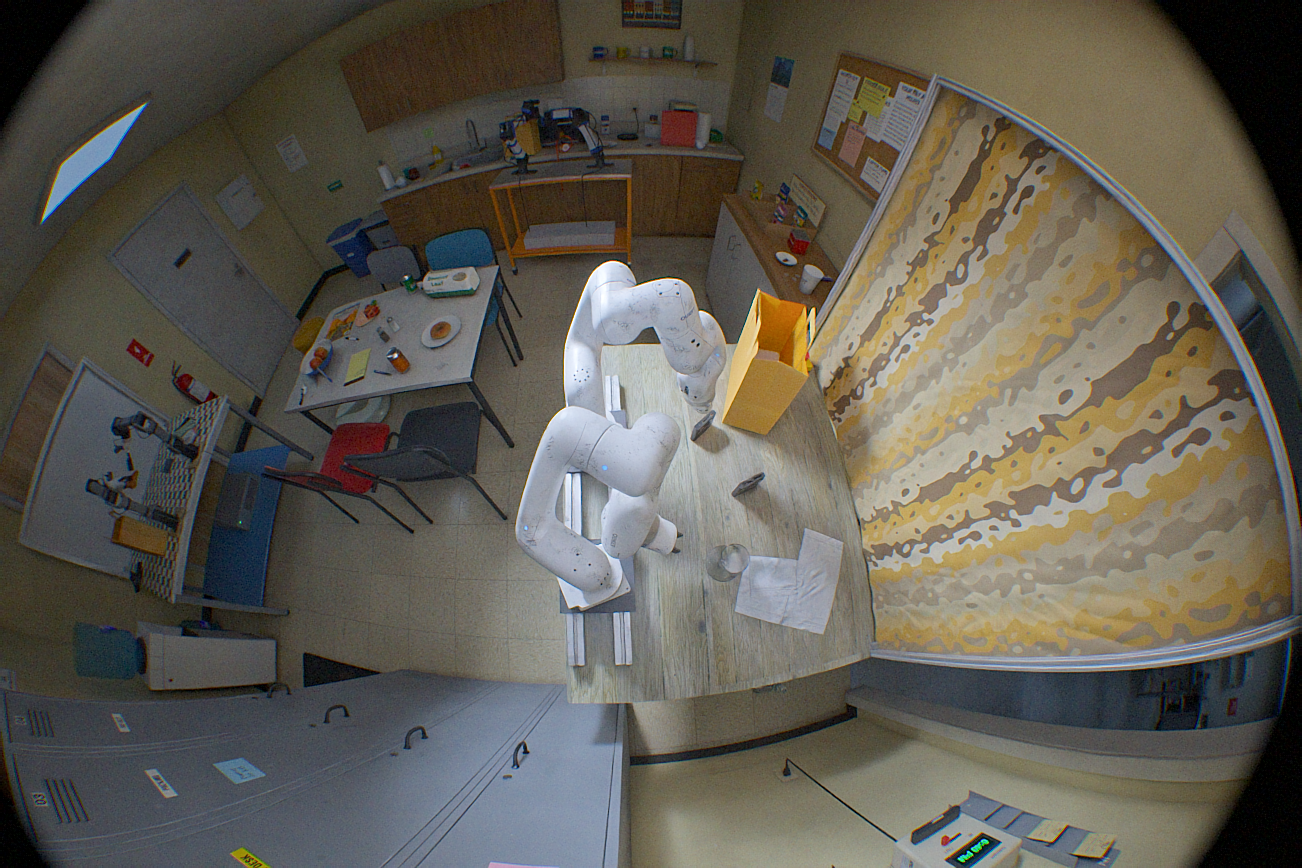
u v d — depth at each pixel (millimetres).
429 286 1374
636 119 2058
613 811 405
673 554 835
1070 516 233
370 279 2793
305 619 1477
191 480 914
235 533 1452
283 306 2329
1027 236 233
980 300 375
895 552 684
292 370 2328
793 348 840
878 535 752
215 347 1575
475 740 686
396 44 941
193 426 1017
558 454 467
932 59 337
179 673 600
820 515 863
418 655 1459
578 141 1986
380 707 784
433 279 1357
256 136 1119
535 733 782
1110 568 149
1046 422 280
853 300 785
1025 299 278
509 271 2625
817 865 390
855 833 454
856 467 860
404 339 1355
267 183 1597
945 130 290
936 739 683
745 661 720
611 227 2355
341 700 744
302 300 2606
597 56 1440
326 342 1321
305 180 1793
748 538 845
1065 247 172
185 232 945
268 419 2109
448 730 724
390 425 2024
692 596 792
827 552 818
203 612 1299
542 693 1226
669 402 1010
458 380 1258
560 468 493
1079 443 218
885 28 394
